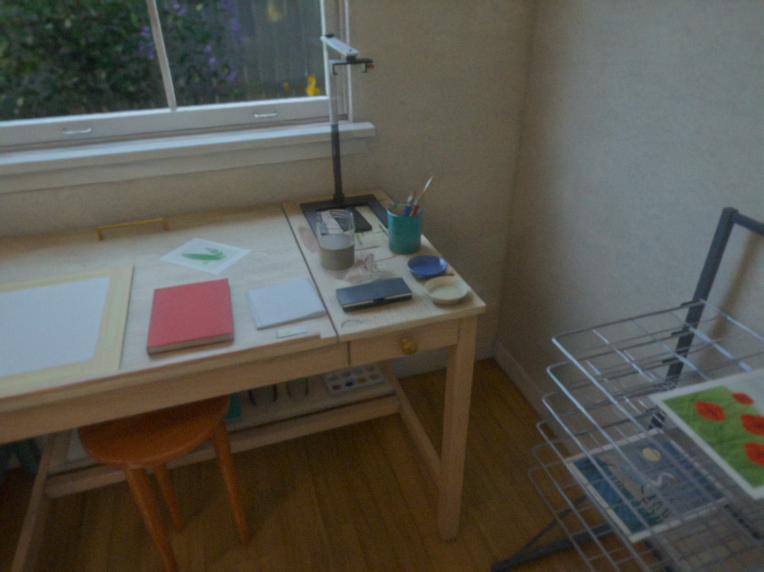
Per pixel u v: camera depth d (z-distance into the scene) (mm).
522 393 2030
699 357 1215
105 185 1431
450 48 1542
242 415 1686
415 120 1616
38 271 1240
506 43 1587
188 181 1494
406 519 1581
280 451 1805
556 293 1714
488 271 1997
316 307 1079
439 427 1889
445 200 1787
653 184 1255
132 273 1216
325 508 1616
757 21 960
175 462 1560
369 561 1473
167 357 965
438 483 1497
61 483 1480
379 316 1068
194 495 1661
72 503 1641
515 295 1969
